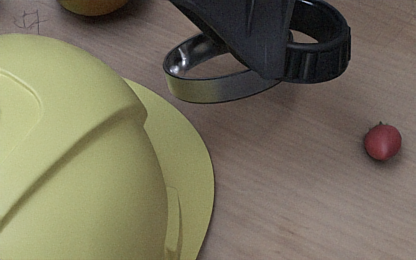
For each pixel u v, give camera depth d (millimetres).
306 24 668
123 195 576
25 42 601
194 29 769
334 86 736
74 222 548
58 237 542
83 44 771
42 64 583
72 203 550
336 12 653
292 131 722
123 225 572
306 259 675
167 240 636
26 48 594
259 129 725
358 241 678
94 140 574
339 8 767
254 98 737
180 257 660
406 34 752
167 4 782
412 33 752
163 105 735
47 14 787
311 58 616
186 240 669
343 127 720
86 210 554
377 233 680
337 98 731
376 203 690
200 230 679
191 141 717
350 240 679
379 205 689
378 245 676
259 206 697
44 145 548
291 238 683
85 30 777
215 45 709
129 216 578
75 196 552
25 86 569
